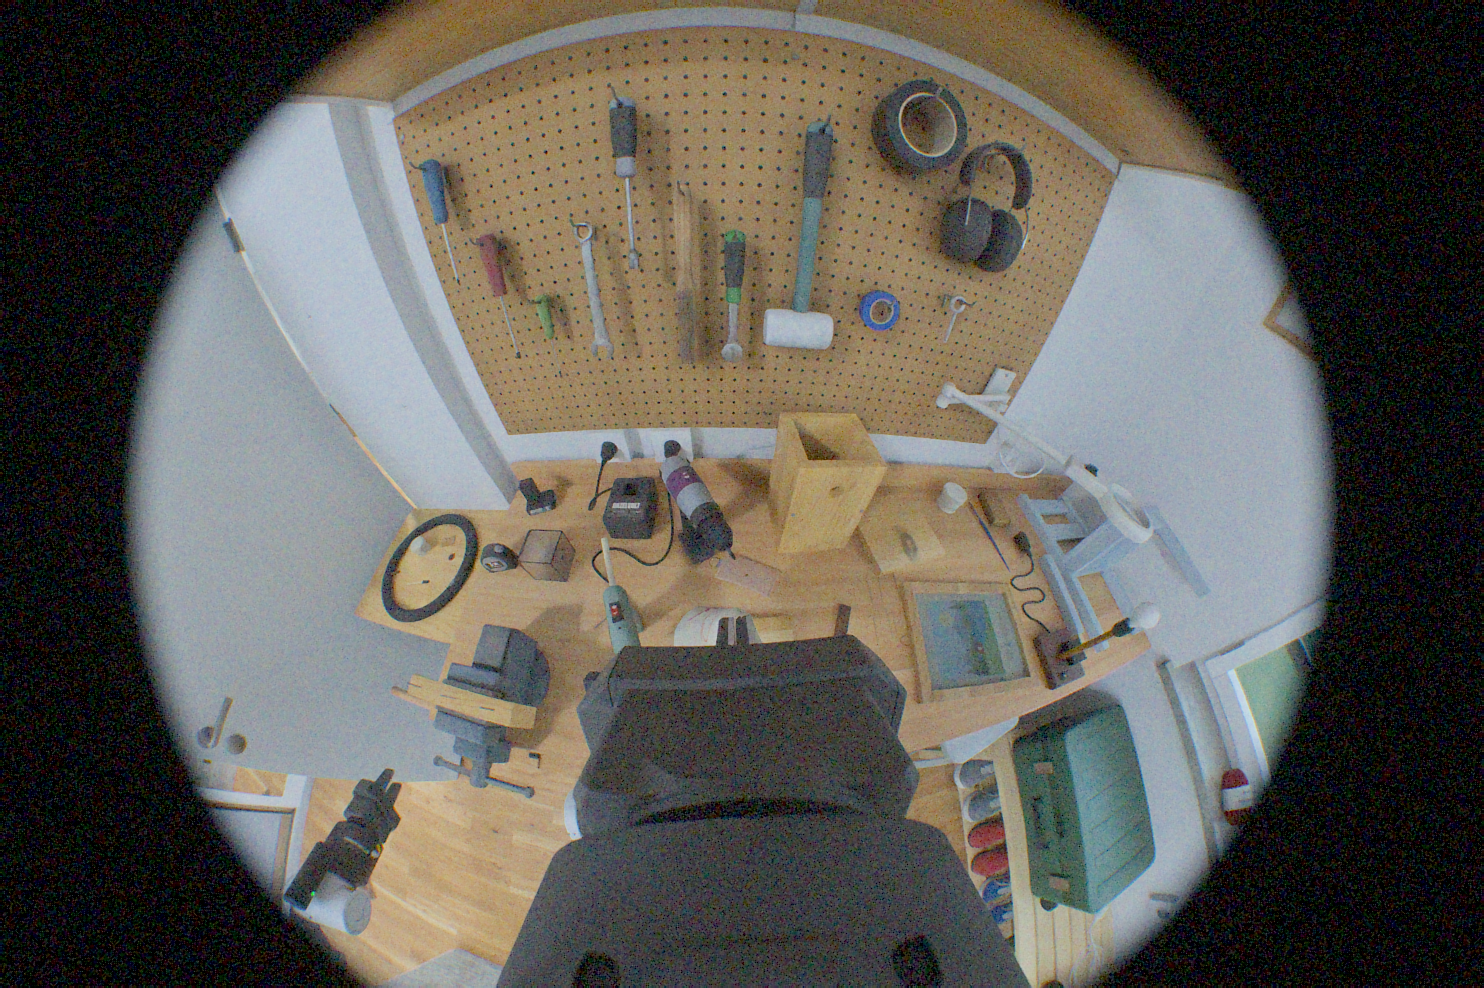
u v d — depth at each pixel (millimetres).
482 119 180
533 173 261
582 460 702
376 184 196
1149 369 416
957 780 750
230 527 219
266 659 262
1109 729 412
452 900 445
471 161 222
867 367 526
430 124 157
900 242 350
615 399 578
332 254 219
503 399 554
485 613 511
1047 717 628
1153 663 397
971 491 766
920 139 228
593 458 730
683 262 356
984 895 437
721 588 578
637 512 601
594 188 295
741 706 80
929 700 416
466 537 695
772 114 229
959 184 264
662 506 705
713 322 469
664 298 434
